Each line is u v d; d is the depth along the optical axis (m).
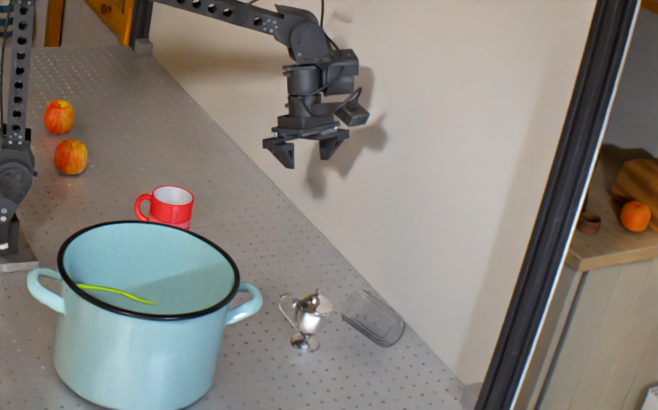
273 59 2.467
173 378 1.681
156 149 2.573
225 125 2.692
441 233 1.910
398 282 2.031
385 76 2.067
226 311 1.718
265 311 2.007
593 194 2.168
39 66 2.950
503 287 1.752
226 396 1.770
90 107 2.747
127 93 2.848
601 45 1.493
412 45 1.985
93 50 3.093
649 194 2.061
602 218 2.074
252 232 2.266
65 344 1.730
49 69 2.939
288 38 1.942
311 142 2.322
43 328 1.895
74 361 1.715
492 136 1.781
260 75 2.524
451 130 1.883
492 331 1.776
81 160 2.399
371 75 2.110
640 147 2.277
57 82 2.866
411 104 1.991
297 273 2.136
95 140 2.583
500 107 1.761
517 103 1.722
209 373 1.738
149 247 1.885
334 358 1.889
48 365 1.802
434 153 1.929
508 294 1.740
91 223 2.238
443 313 1.902
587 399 2.120
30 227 2.199
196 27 2.832
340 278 2.133
